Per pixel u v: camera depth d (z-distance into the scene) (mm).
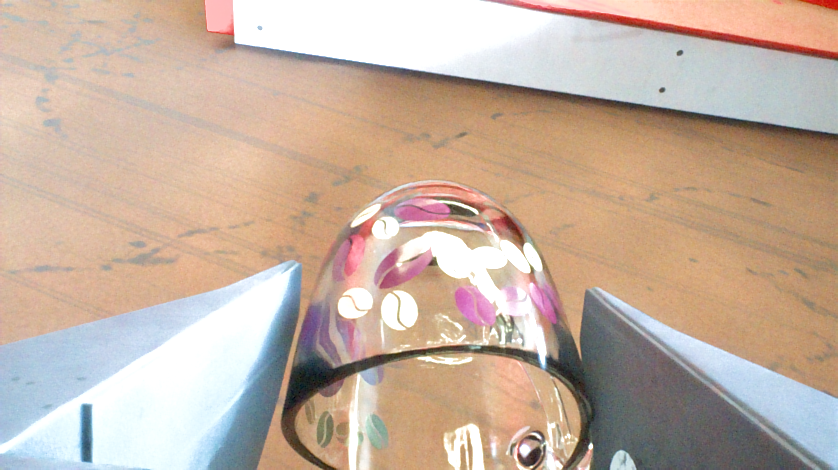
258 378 99
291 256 415
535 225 490
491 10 617
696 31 623
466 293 100
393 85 649
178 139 503
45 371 58
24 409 51
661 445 81
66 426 52
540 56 650
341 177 499
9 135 470
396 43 641
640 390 89
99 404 55
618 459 94
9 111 495
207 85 583
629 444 91
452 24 627
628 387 93
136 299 363
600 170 578
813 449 55
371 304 101
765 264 500
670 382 80
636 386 90
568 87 674
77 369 59
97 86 548
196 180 464
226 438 87
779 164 652
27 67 554
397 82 657
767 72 662
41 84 536
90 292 362
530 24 627
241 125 536
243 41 639
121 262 385
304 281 398
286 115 563
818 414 63
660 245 497
